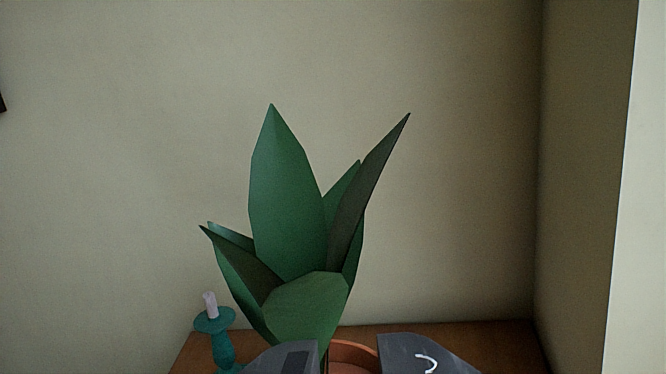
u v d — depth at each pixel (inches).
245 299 17.61
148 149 27.41
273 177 17.43
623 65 14.69
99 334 33.02
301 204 17.49
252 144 26.71
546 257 25.11
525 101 24.45
